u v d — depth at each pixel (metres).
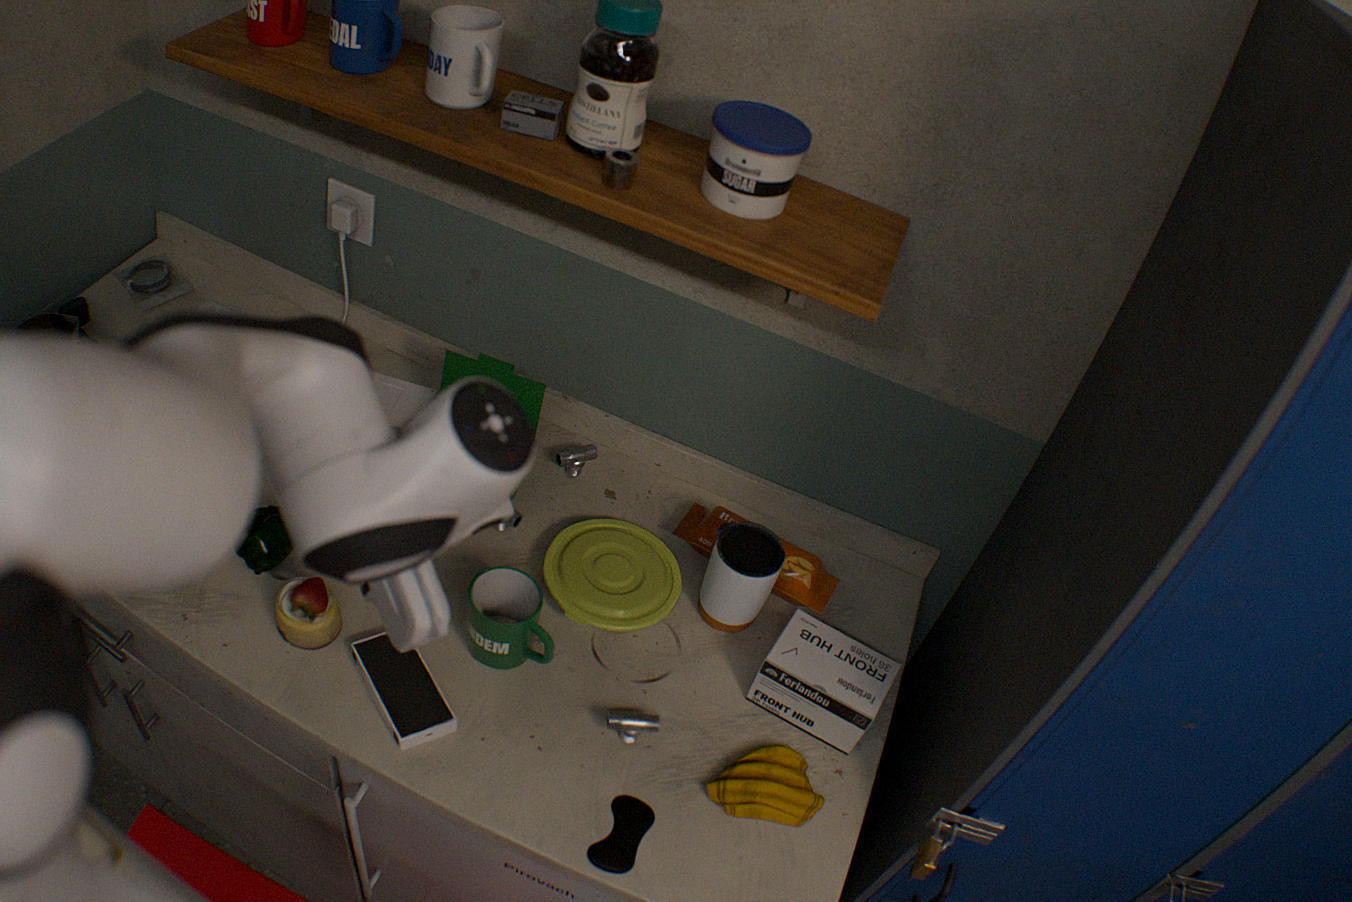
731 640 1.150
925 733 1.104
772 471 1.308
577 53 1.087
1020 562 1.031
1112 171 0.945
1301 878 0.772
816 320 1.165
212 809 1.360
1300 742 0.676
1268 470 0.567
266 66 1.017
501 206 1.234
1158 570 0.637
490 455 0.622
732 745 1.031
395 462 0.603
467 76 0.995
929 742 1.065
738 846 0.929
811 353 1.191
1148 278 0.936
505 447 0.634
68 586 0.304
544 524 1.229
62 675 0.249
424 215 1.283
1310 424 0.539
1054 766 0.784
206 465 0.376
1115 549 0.742
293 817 1.180
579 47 1.082
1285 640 0.629
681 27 1.030
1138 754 0.743
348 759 0.917
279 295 1.445
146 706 1.191
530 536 1.208
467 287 1.322
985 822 0.851
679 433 1.328
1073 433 1.025
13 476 0.274
